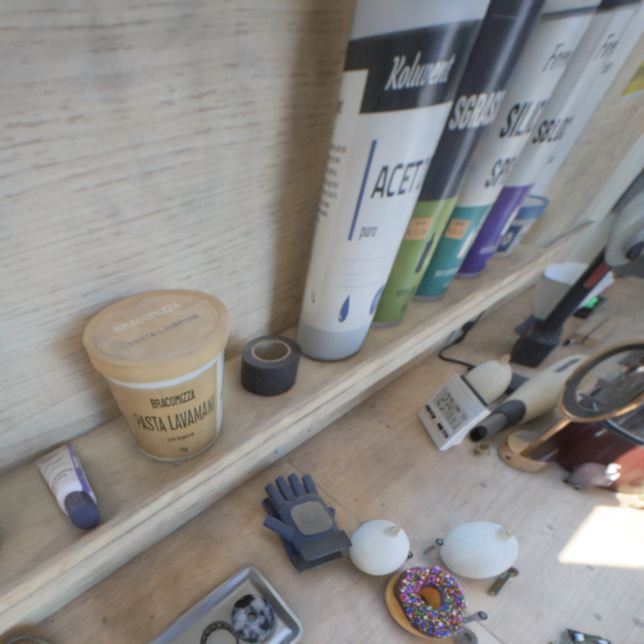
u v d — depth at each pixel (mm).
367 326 256
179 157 169
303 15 162
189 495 206
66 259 168
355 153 172
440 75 146
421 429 533
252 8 149
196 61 149
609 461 410
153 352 152
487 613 354
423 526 425
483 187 250
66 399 220
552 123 252
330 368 270
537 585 367
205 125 167
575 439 438
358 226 194
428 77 146
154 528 206
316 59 179
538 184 450
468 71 179
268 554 421
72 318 188
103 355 152
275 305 286
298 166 213
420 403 572
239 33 152
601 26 216
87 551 176
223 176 189
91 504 172
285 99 182
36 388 202
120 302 188
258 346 255
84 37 125
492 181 247
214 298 179
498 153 235
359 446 522
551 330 570
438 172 212
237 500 478
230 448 205
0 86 120
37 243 156
